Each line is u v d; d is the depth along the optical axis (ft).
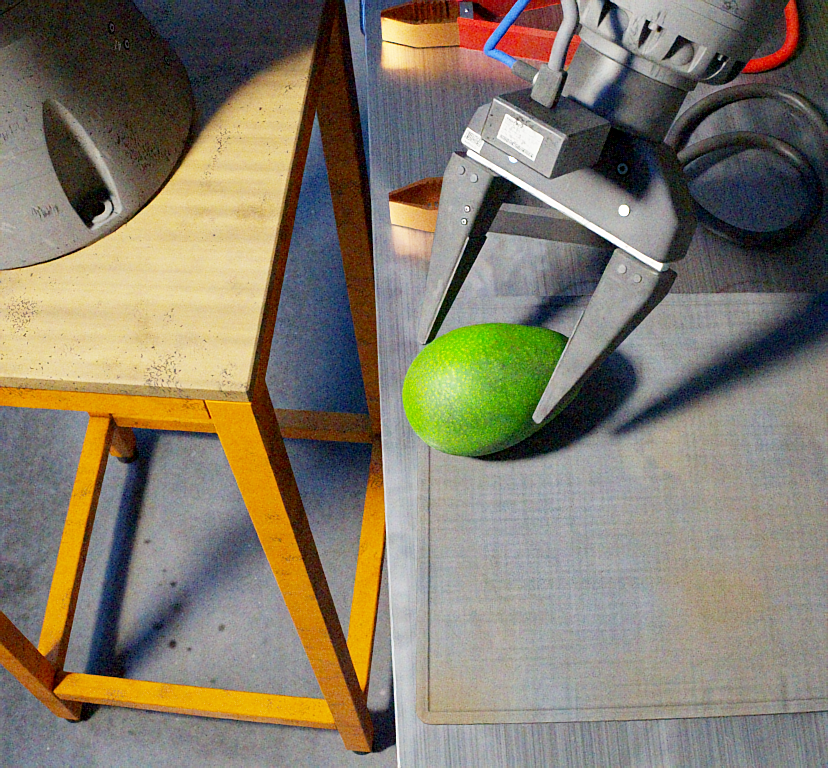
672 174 2.079
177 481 5.745
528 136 1.914
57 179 2.655
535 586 2.292
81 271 2.757
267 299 2.719
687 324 2.541
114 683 4.841
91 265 2.764
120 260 2.766
